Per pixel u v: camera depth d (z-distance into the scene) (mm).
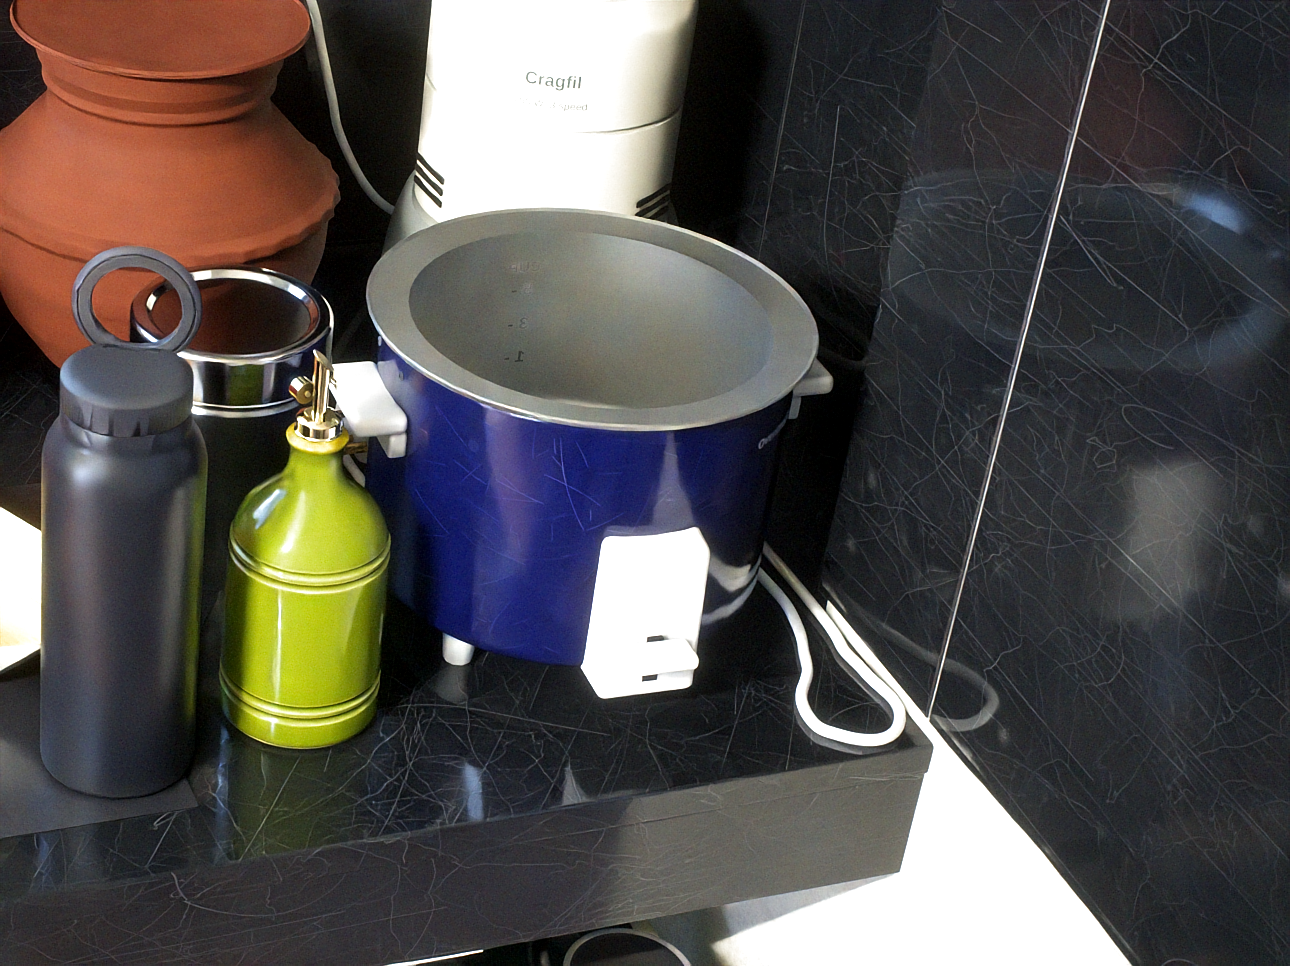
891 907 1304
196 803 1164
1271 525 972
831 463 1474
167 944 1148
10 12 1376
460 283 1306
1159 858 1067
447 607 1229
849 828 1260
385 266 1261
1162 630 1047
